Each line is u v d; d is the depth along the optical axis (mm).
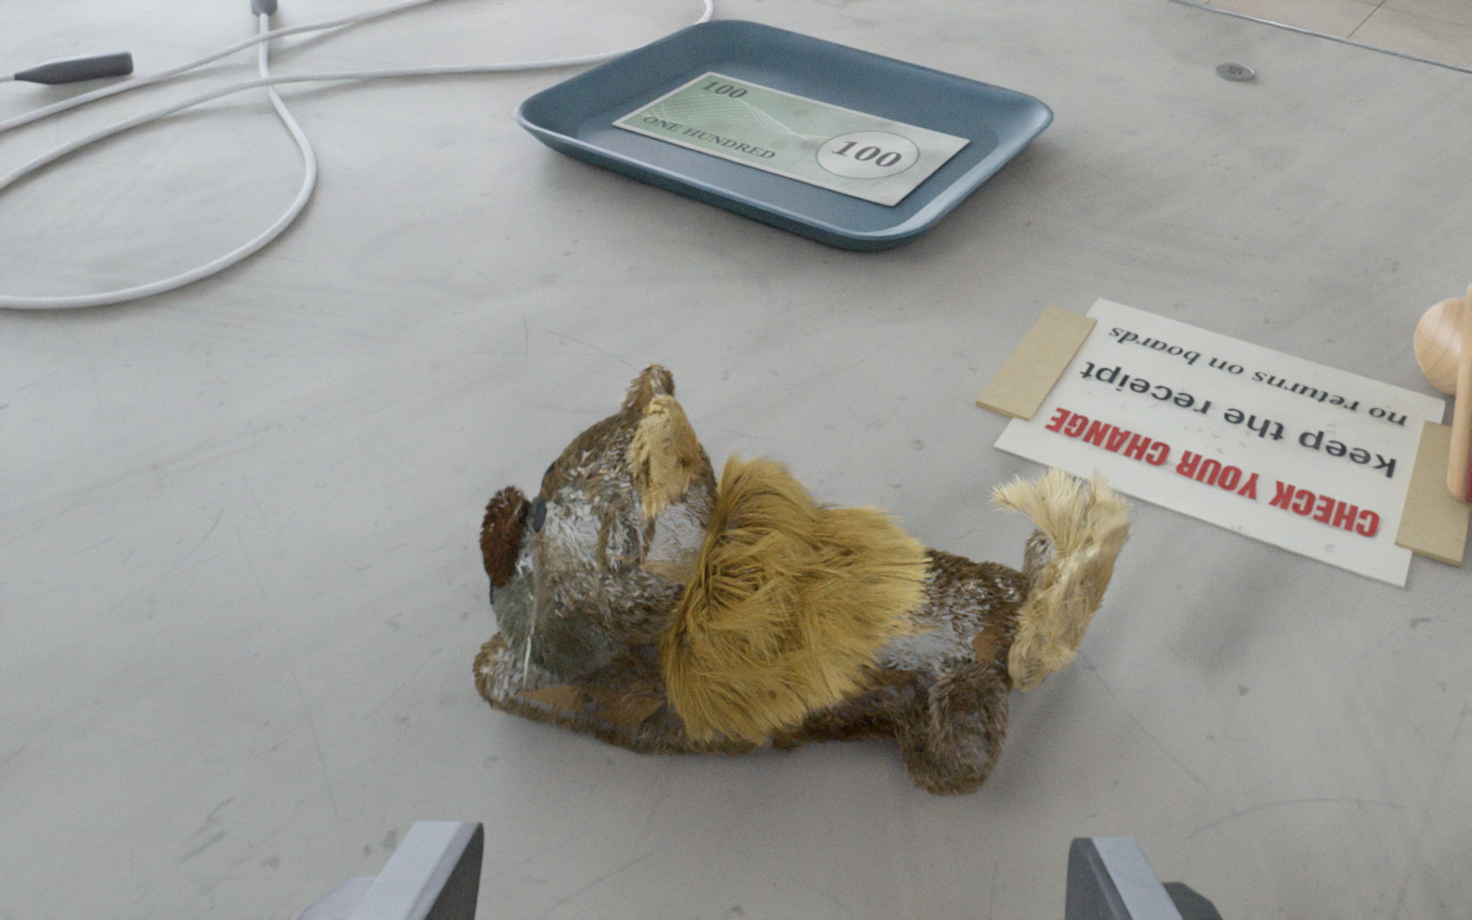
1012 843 266
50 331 402
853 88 613
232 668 291
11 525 328
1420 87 670
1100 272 481
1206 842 269
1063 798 278
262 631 301
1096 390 413
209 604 307
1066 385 415
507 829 260
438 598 317
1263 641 323
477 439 374
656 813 267
